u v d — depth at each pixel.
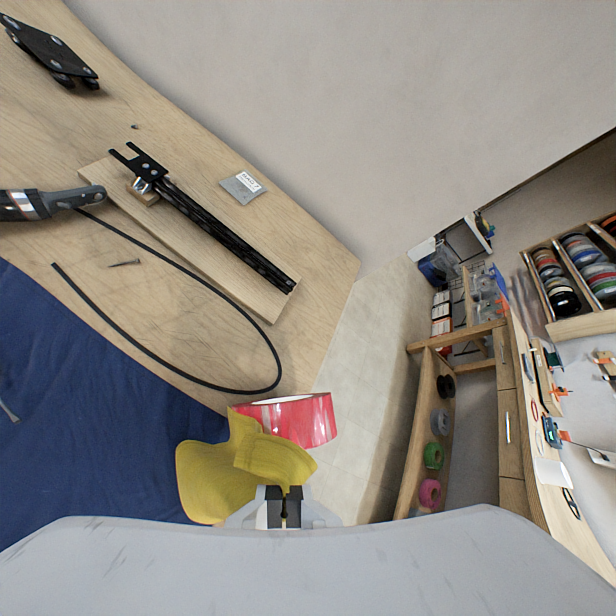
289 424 0.211
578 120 0.245
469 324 1.819
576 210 1.830
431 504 1.191
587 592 0.052
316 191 0.498
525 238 2.203
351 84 0.320
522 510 0.741
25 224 0.222
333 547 0.064
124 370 0.242
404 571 0.054
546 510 0.704
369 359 1.716
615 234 1.328
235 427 0.230
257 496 0.105
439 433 1.539
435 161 0.360
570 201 1.935
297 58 0.313
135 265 0.289
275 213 0.470
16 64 0.280
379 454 1.455
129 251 0.289
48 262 0.226
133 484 0.203
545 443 0.973
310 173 0.471
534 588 0.052
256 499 0.102
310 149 0.432
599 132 0.247
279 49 0.310
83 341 0.226
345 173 0.443
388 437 1.550
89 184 0.278
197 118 0.455
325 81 0.329
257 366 0.337
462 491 1.338
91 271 0.254
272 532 0.072
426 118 0.317
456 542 0.062
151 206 0.316
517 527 0.066
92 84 0.316
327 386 1.430
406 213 0.455
